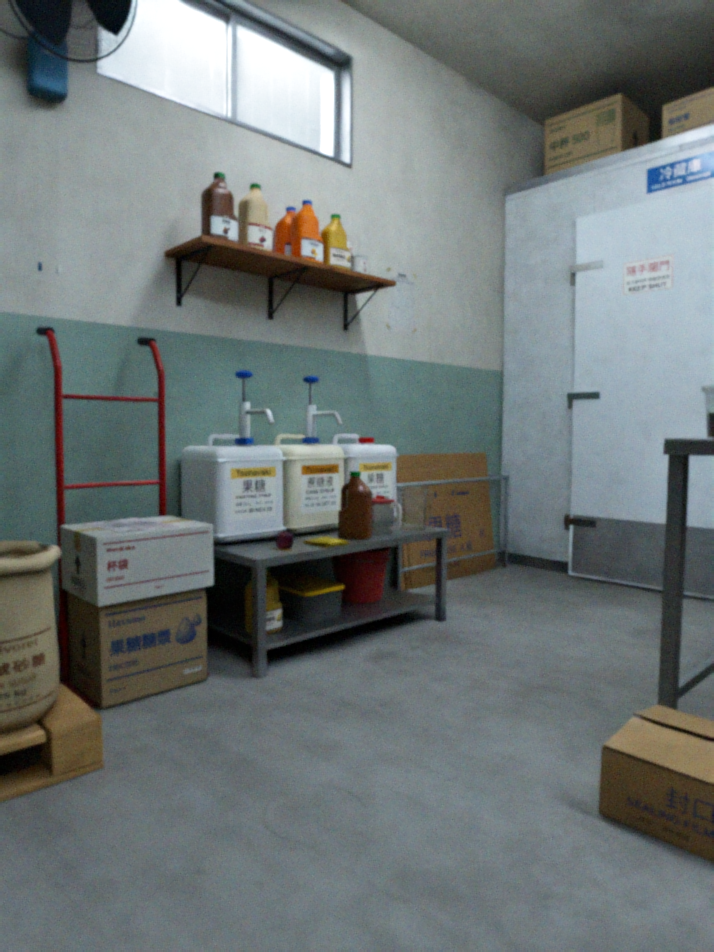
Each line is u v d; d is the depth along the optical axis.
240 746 1.647
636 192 3.340
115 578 1.831
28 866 1.165
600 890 1.114
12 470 2.115
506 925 1.034
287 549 2.253
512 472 3.978
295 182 2.846
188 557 1.993
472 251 3.745
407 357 3.408
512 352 3.941
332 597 2.778
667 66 3.455
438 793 1.432
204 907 1.073
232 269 2.634
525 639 2.526
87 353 2.264
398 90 3.259
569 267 3.537
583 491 3.545
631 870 1.165
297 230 2.583
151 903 1.079
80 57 2.182
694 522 3.124
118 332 2.337
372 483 2.804
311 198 2.913
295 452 2.509
